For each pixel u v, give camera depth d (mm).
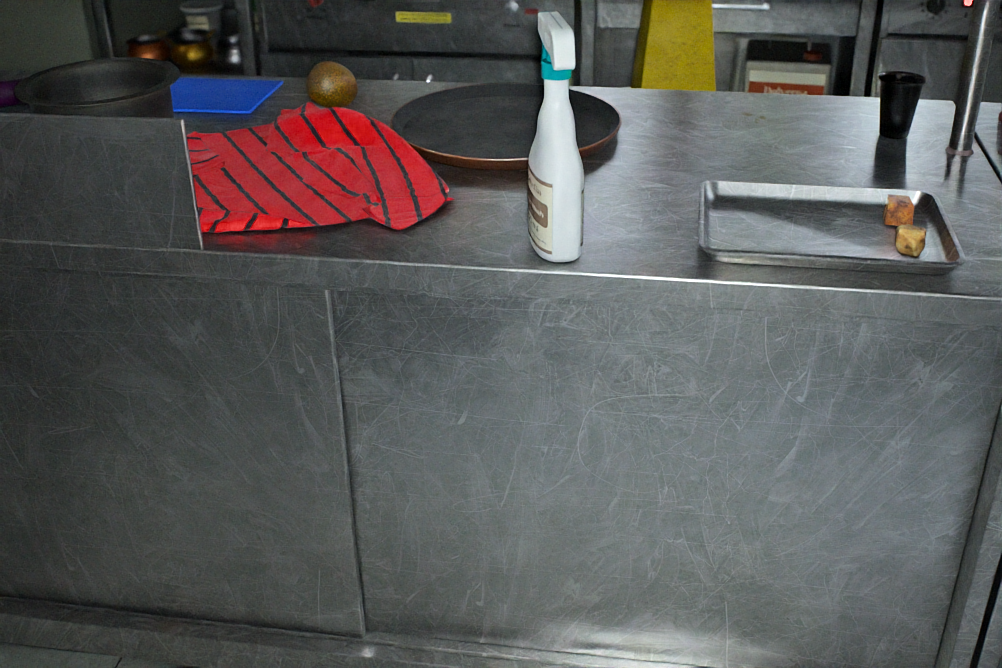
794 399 1397
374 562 1644
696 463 1468
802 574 1529
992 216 1414
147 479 1612
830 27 2855
